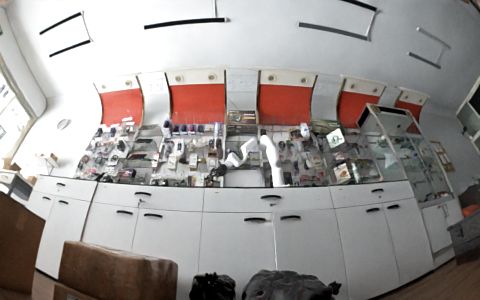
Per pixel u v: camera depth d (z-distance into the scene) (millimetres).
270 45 2500
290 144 2265
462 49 1710
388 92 2955
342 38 2293
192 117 2513
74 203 1292
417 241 1094
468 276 357
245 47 2536
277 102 2526
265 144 1861
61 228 1137
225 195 1421
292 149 2115
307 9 2019
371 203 1352
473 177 1878
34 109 2577
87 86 2861
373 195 1396
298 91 2445
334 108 2793
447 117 3016
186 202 1383
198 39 2420
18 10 1204
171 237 1216
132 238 1187
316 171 1980
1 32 1169
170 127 2257
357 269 1044
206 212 1336
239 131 2305
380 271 1006
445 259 927
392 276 963
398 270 981
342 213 1315
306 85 2365
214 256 1148
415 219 1219
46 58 2181
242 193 1433
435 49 1984
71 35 2008
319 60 2639
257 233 1248
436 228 1133
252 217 1291
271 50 2564
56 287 447
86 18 1866
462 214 1152
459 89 2462
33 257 492
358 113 2552
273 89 2437
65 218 1197
